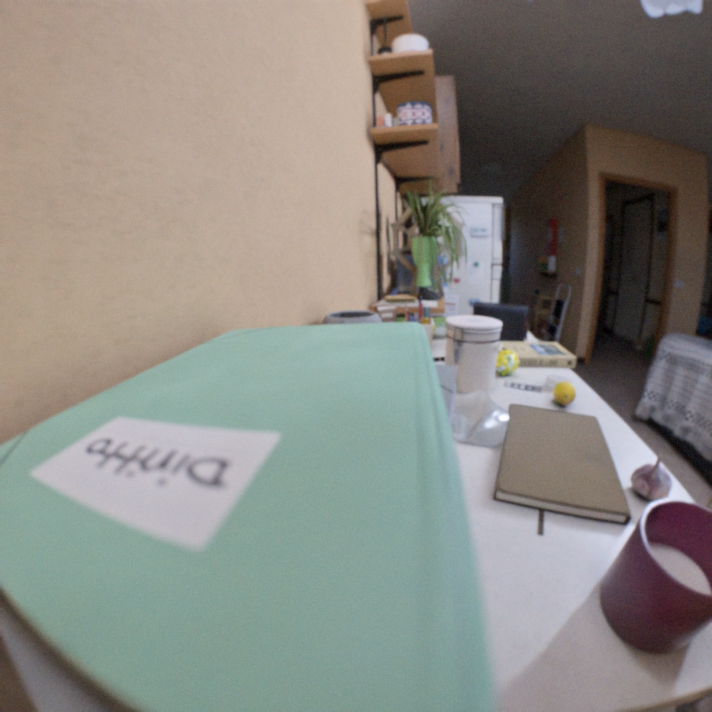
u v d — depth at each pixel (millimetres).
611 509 249
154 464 92
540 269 3842
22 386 129
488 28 1178
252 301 401
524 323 947
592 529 246
